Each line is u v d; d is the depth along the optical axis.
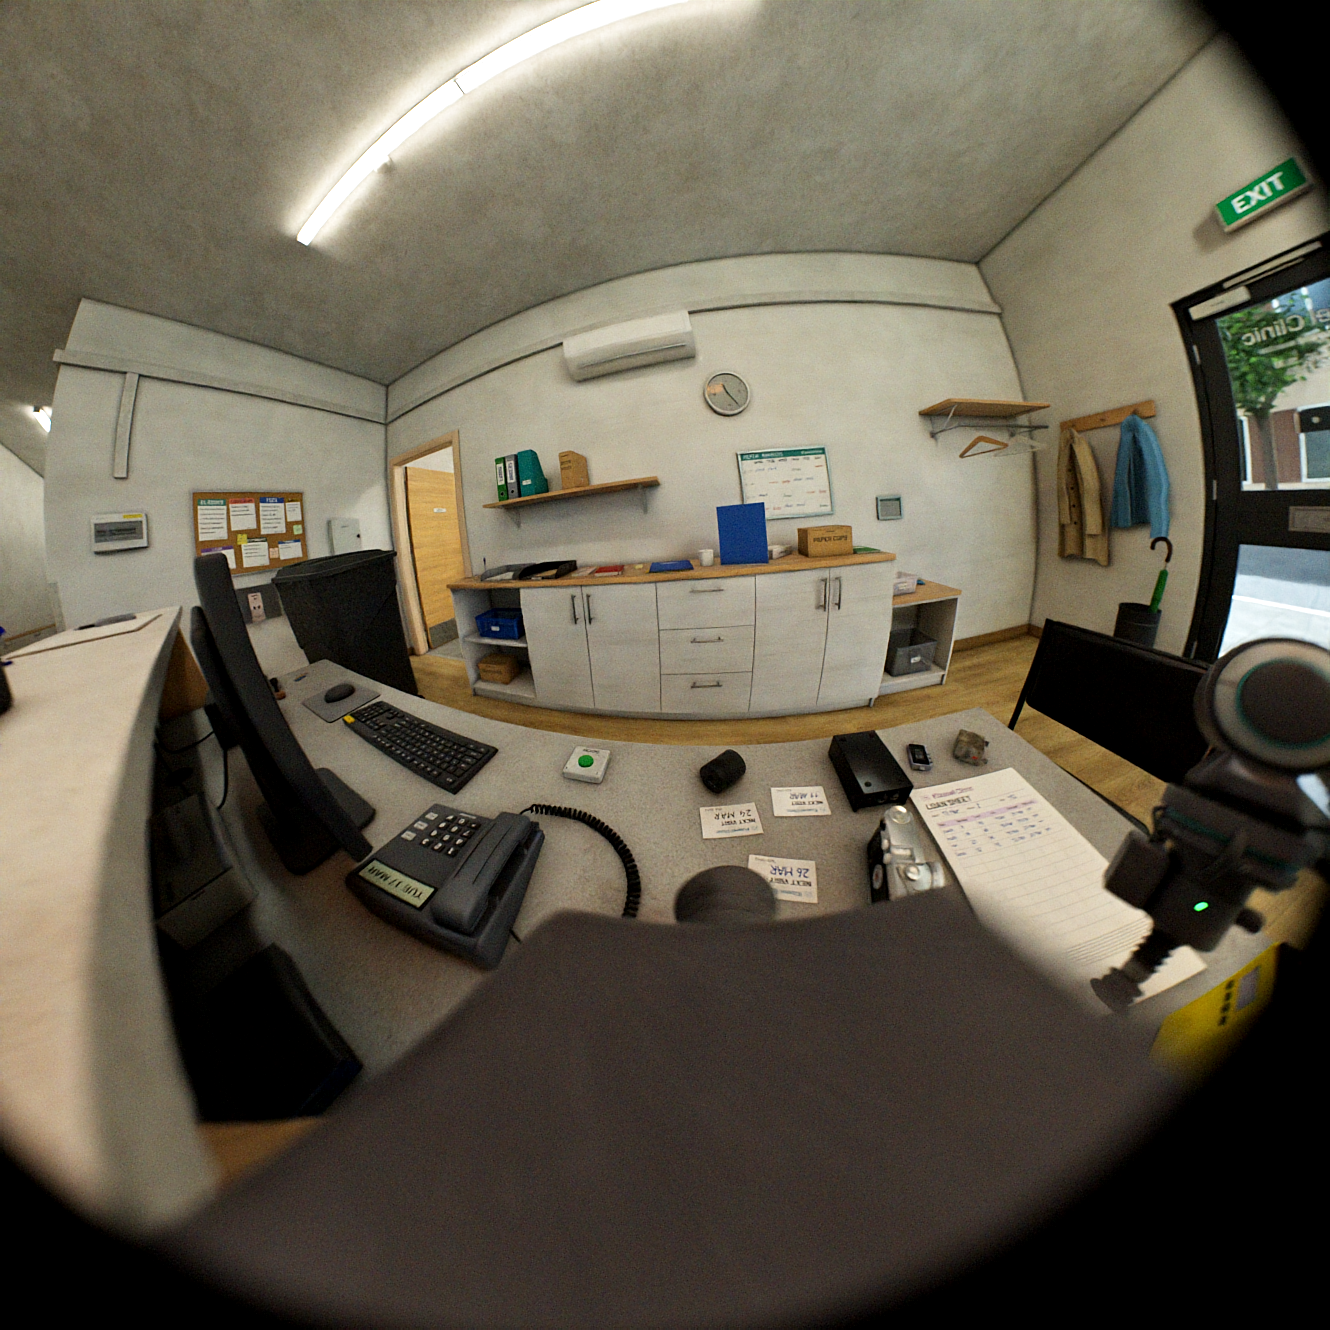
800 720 1.172
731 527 1.356
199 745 0.311
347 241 0.899
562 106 0.465
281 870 0.157
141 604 0.674
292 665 1.629
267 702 0.140
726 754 0.361
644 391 1.765
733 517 1.343
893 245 0.799
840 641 1.092
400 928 0.140
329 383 2.004
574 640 1.609
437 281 1.466
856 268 1.036
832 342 1.249
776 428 1.495
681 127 0.537
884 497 1.252
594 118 0.526
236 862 0.121
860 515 1.345
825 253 1.101
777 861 0.192
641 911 0.178
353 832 0.165
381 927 0.137
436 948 0.129
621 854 0.252
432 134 0.494
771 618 1.224
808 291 1.206
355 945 0.107
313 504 1.958
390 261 1.165
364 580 1.390
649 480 1.569
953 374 0.893
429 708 0.660
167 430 0.801
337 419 2.139
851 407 1.279
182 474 0.937
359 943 0.111
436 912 0.134
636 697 1.512
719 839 0.252
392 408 2.649
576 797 0.374
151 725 0.060
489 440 2.222
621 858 0.251
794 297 1.255
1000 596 0.876
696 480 1.720
